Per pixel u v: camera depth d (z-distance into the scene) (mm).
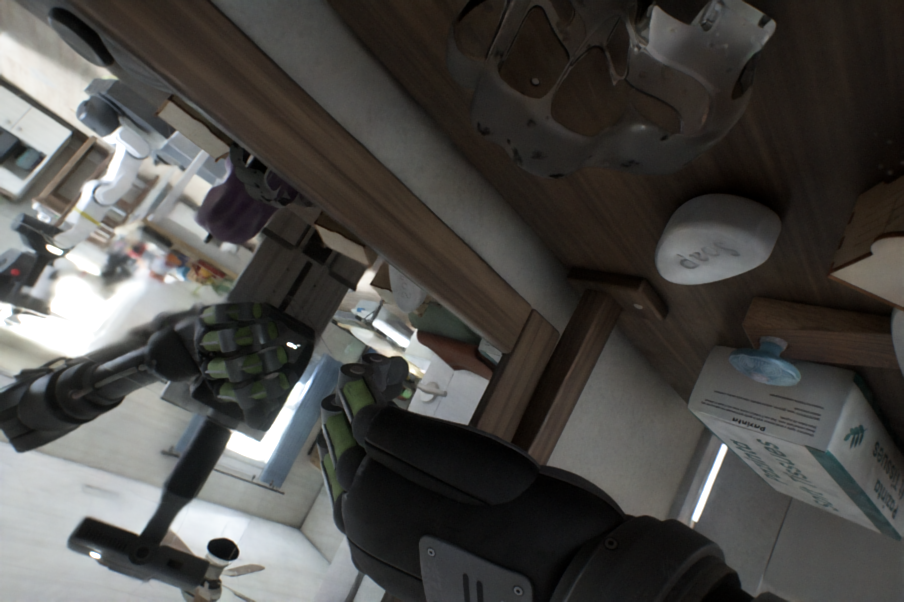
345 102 363
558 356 459
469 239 453
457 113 357
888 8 164
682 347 526
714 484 833
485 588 148
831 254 280
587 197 364
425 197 417
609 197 349
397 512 163
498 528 145
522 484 149
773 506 760
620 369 635
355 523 177
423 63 325
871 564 655
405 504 163
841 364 382
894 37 171
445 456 157
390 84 382
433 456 158
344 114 364
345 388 197
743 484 804
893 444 432
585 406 601
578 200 375
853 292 300
